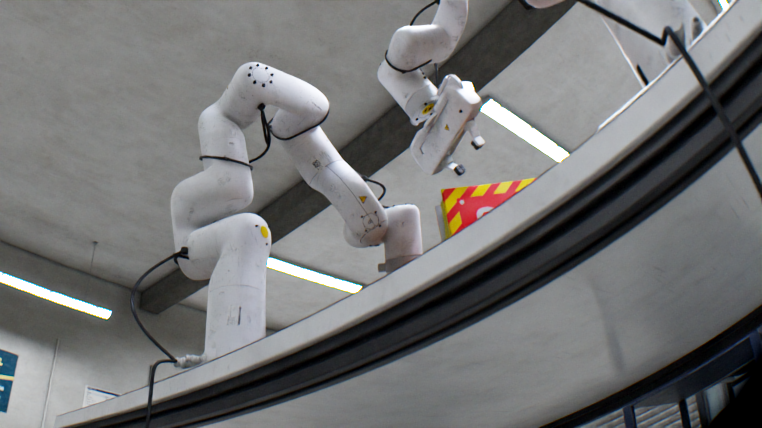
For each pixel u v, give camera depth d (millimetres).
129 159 4477
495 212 465
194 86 3943
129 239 5224
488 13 3384
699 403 1175
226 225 1001
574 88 3714
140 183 4659
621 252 471
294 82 1154
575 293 528
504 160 4242
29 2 3616
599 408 959
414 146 1092
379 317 534
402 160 4286
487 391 767
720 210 430
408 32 1061
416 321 489
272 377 632
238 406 646
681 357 829
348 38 3596
